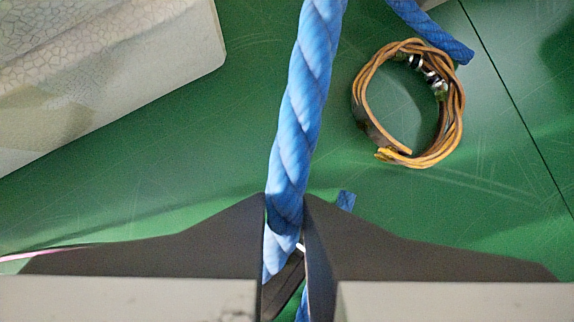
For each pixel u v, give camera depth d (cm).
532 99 24.6
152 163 22.7
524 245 24.1
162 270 5.6
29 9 11.7
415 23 21.2
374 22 24.1
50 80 14.3
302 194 10.1
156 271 5.6
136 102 21.4
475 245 23.9
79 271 5.5
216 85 23.2
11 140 17.7
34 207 22.2
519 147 24.4
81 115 19.2
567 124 24.7
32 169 22.3
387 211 23.6
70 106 17.5
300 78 8.9
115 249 6.2
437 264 6.0
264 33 23.6
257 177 23.1
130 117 22.8
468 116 24.2
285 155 9.2
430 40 22.4
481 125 24.3
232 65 23.4
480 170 24.1
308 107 8.9
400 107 24.0
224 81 23.3
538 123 24.5
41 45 13.9
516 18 24.8
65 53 13.9
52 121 18.1
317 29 8.9
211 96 23.2
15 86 13.8
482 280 5.6
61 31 13.5
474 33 24.5
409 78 24.1
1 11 11.1
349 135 23.6
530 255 24.1
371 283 5.1
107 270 5.6
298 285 17.6
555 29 25.0
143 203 22.6
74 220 22.3
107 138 22.6
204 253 6.1
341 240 7.0
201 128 23.0
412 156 23.9
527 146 24.4
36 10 11.9
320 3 9.0
